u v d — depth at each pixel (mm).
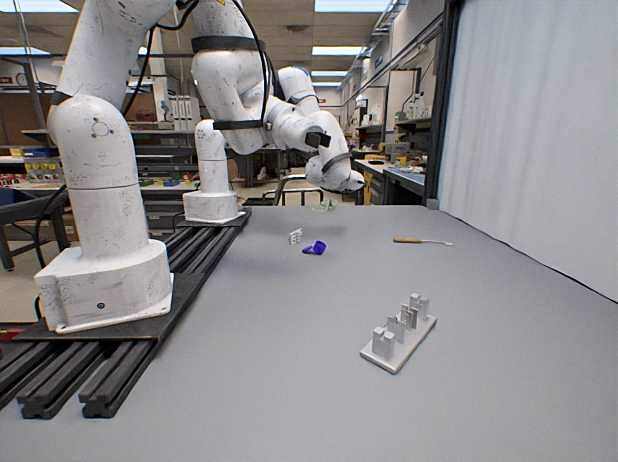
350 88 9267
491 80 831
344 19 4924
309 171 730
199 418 293
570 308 481
